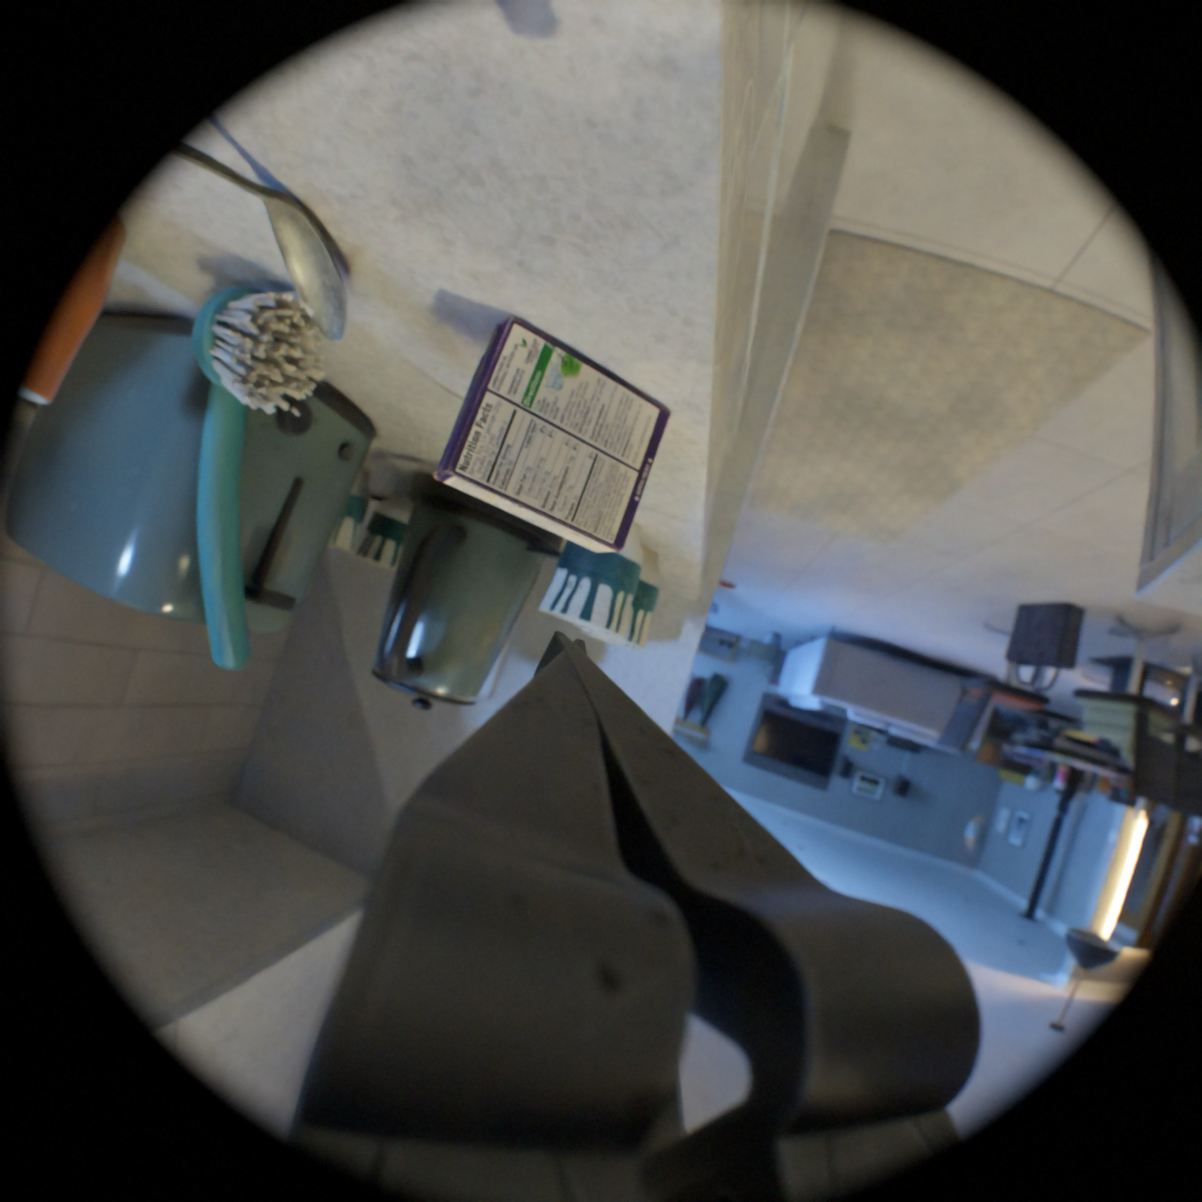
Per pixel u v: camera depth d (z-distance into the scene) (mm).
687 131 118
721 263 165
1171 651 2749
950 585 3117
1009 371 1324
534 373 227
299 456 370
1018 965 4195
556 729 64
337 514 428
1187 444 241
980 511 2130
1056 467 1644
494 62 112
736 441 824
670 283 175
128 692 612
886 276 1189
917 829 8263
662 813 57
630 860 56
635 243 162
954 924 5032
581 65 108
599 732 70
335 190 172
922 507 2277
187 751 726
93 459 312
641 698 784
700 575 635
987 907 6104
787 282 855
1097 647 3201
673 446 302
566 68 109
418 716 822
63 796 541
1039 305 1086
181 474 308
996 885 7364
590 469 242
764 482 2598
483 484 221
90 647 549
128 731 623
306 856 766
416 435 443
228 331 226
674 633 792
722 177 130
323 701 846
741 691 8940
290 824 823
